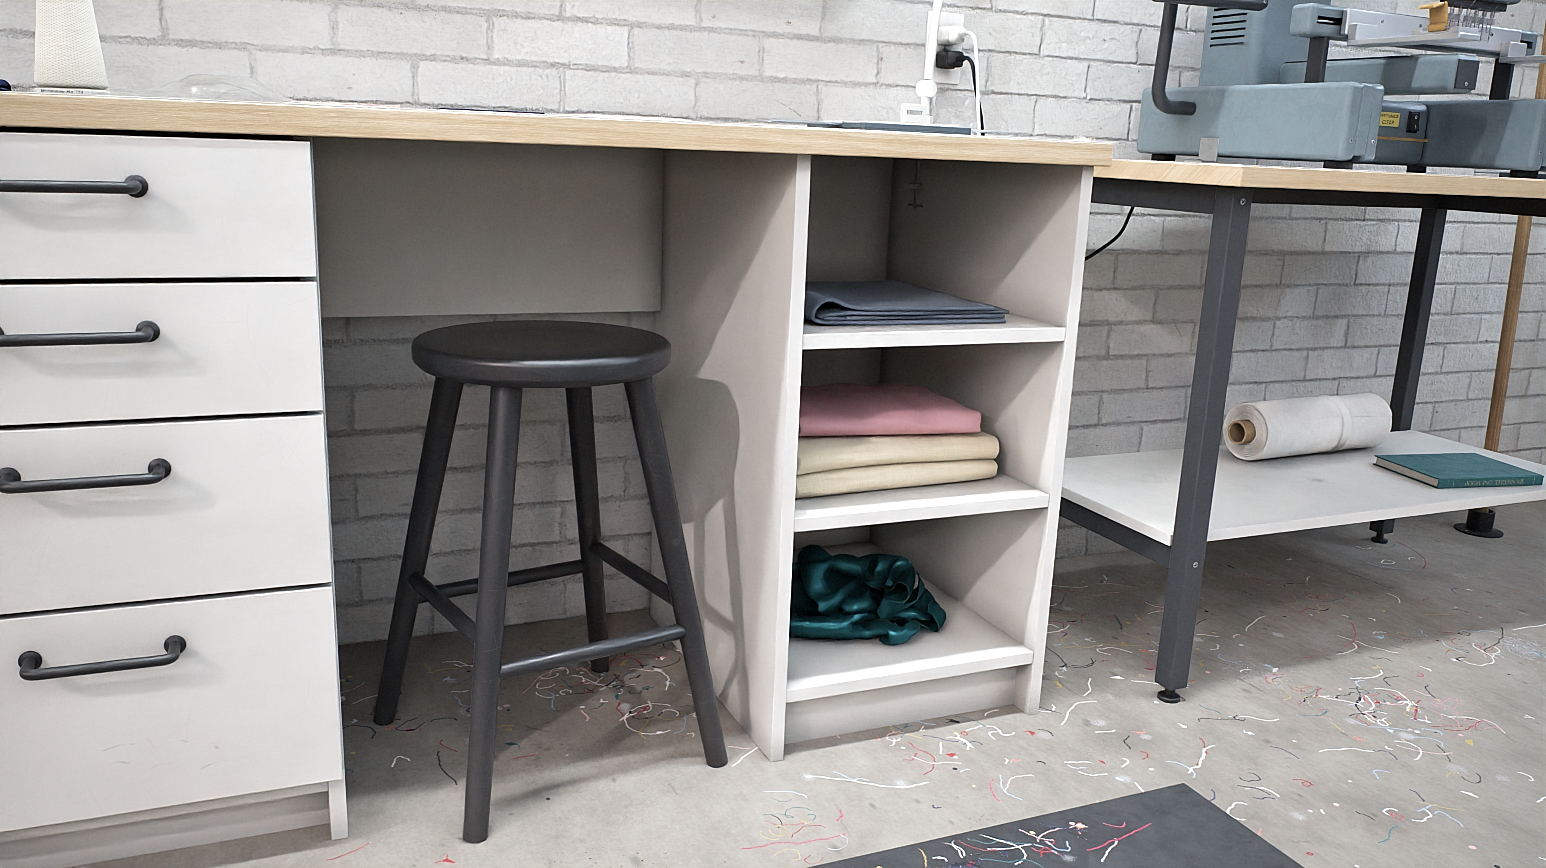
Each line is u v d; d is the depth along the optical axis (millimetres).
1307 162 2379
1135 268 2269
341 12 1625
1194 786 1519
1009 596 1723
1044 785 1508
